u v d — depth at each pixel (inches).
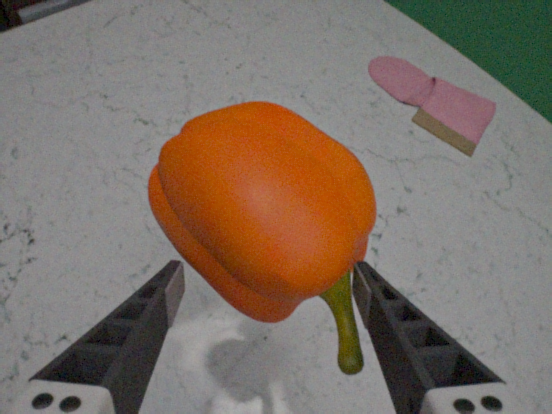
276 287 4.59
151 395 10.96
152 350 4.24
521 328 13.04
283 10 23.07
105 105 17.33
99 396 2.86
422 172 16.76
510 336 12.85
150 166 15.63
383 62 20.84
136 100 17.65
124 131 16.55
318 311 12.95
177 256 13.60
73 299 12.32
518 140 18.70
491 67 21.31
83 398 2.82
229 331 12.32
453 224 15.38
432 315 13.14
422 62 21.46
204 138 5.04
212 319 12.48
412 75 20.48
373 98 19.15
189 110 17.54
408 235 14.90
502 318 13.22
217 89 18.47
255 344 12.16
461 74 21.30
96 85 18.05
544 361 12.38
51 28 20.56
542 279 14.26
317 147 5.33
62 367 3.27
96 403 2.79
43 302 12.13
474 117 18.86
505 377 12.00
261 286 4.66
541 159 18.12
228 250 4.67
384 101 19.11
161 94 17.99
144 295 4.80
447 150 17.68
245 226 4.50
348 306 5.52
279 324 12.59
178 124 17.01
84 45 19.78
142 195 14.84
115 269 13.09
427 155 17.36
